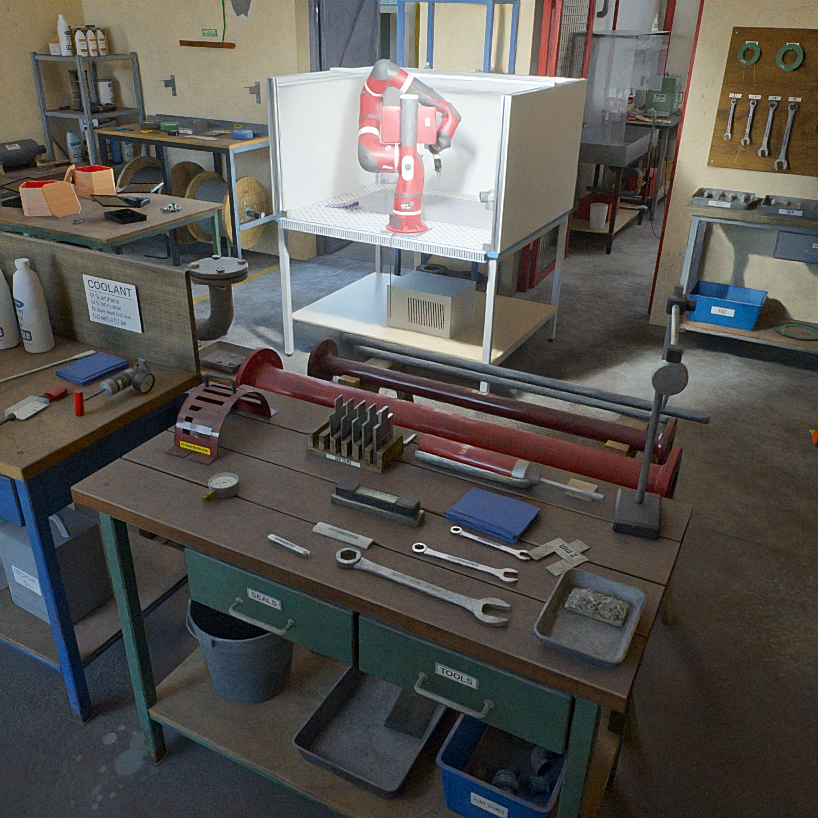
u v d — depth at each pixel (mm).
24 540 2145
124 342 2292
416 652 1421
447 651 1384
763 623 2596
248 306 5175
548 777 1828
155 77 6075
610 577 1456
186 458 1805
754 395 4131
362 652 1491
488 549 1525
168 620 2553
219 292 2519
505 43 4763
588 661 1260
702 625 2582
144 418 2118
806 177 4308
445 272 5319
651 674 2388
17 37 5714
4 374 2179
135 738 2145
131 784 2019
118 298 2216
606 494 1704
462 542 1543
